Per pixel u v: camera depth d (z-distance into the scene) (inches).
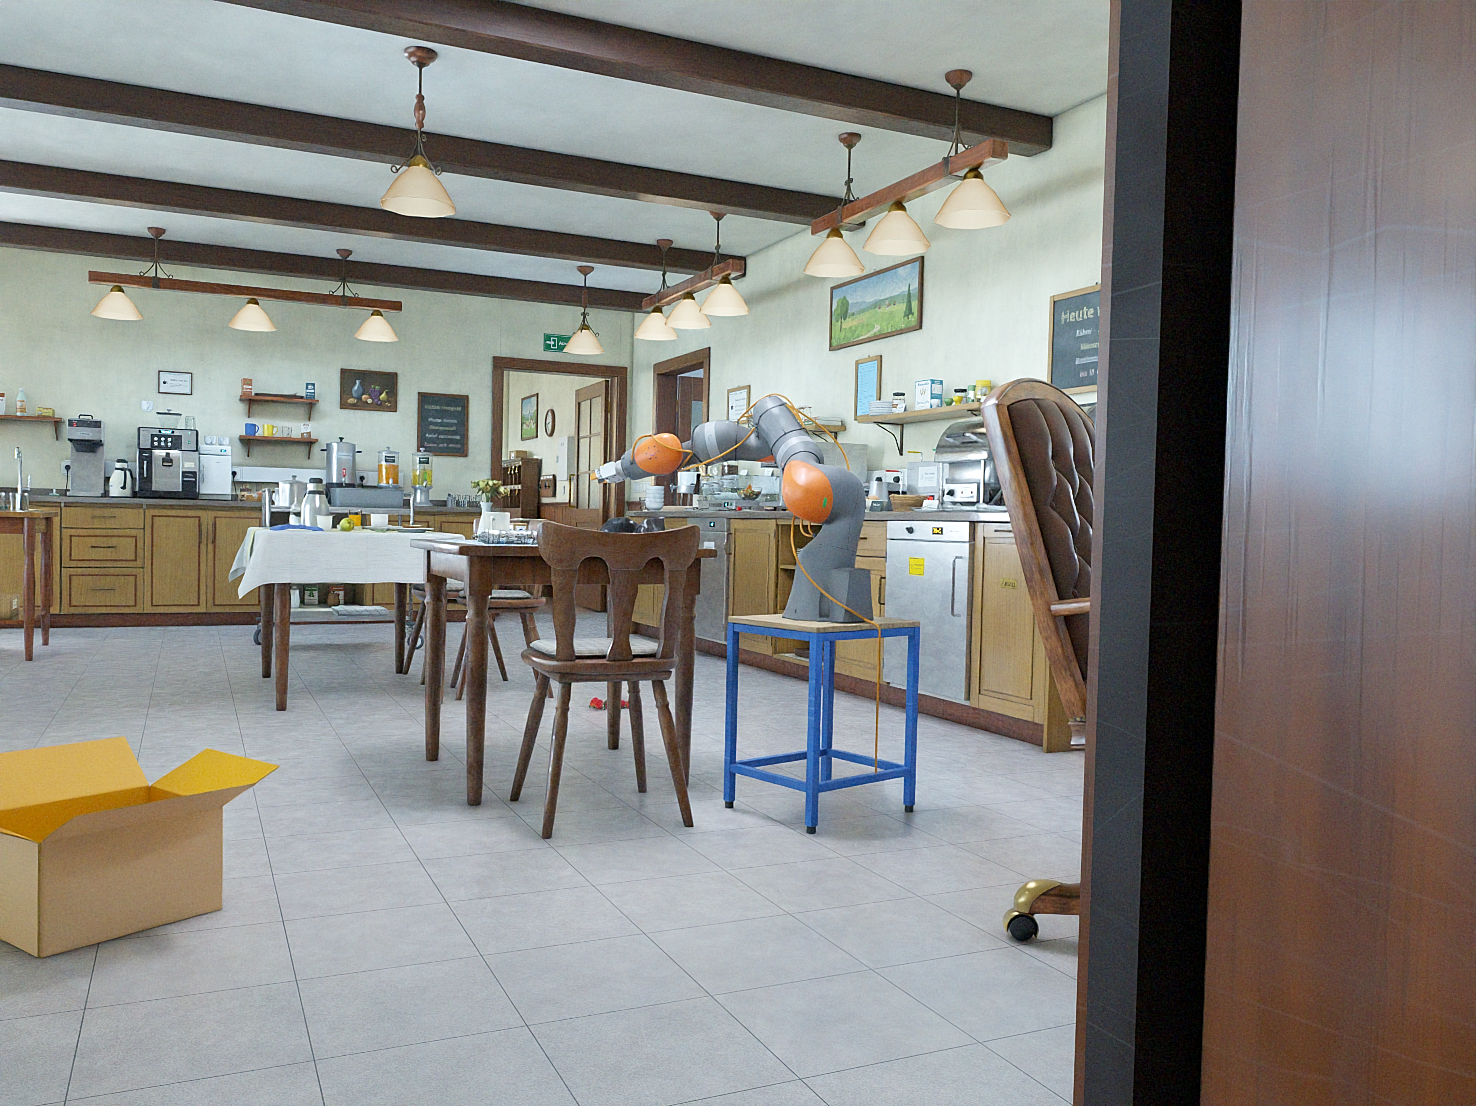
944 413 224.42
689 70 177.59
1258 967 5.18
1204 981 5.55
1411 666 4.55
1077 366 200.17
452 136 225.04
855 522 131.02
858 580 128.64
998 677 180.96
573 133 221.91
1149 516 5.57
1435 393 4.47
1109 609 5.81
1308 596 4.97
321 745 163.68
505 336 384.25
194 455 325.82
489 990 80.42
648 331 304.73
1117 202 5.78
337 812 127.25
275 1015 75.61
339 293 361.94
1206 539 5.70
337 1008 76.90
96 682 217.52
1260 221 5.21
